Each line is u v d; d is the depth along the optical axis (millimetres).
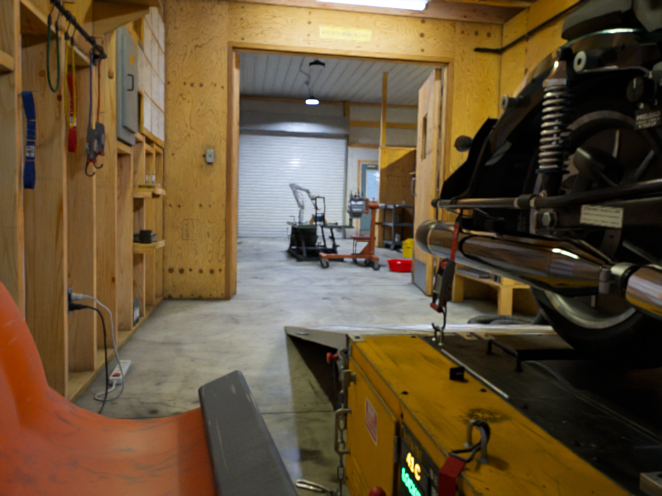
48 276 1984
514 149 1560
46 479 263
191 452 308
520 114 1316
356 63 10480
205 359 2788
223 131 4447
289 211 13965
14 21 1537
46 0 1914
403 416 960
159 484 279
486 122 1500
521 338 1475
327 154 14052
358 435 1280
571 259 927
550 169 1107
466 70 4742
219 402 342
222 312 4031
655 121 866
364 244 12336
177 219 4440
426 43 4666
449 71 4721
